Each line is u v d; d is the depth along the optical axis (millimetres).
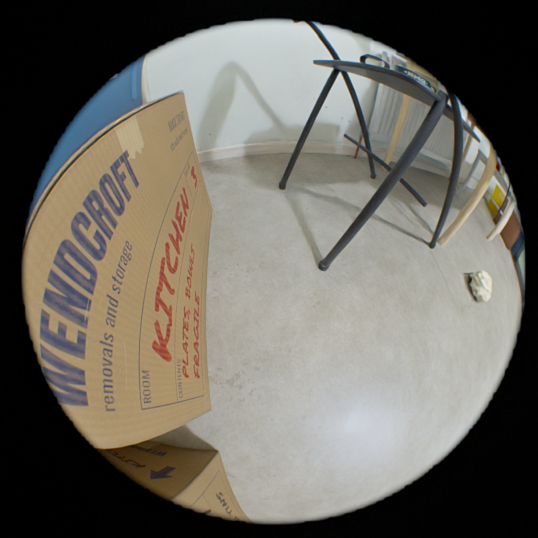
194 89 449
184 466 154
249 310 404
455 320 374
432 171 883
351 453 236
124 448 140
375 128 630
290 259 474
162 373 174
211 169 714
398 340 363
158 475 97
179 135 267
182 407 191
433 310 396
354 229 346
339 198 611
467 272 462
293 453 247
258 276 448
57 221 57
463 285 434
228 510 100
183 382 220
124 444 64
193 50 262
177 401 185
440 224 384
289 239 507
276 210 568
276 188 630
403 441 227
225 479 193
